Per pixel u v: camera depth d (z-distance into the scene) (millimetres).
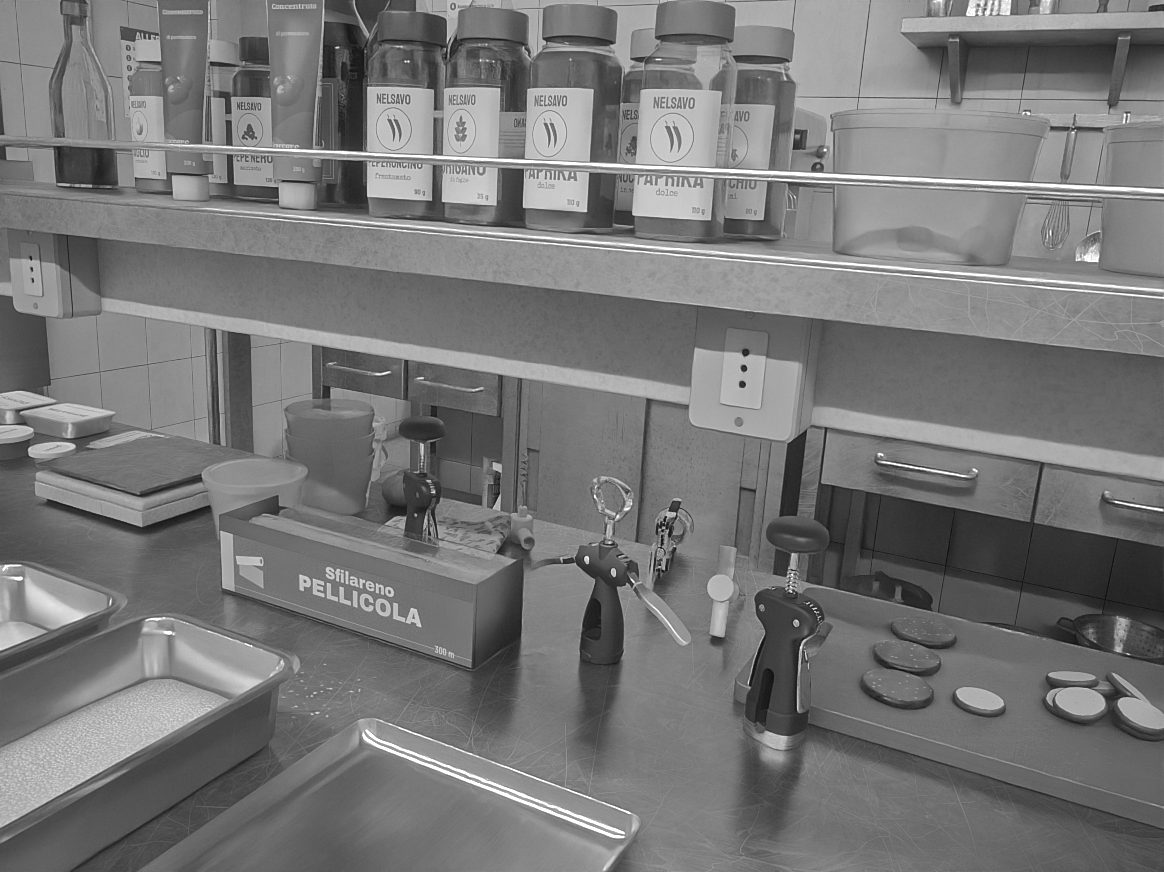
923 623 968
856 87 2633
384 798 688
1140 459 515
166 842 634
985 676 883
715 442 2387
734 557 977
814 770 755
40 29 3083
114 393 3542
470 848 642
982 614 2753
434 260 604
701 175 518
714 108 557
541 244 567
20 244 850
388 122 655
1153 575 2530
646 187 578
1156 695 866
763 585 1107
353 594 925
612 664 904
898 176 473
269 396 4233
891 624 971
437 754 728
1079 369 520
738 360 564
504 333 685
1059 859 667
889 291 481
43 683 722
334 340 759
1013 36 2296
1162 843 691
